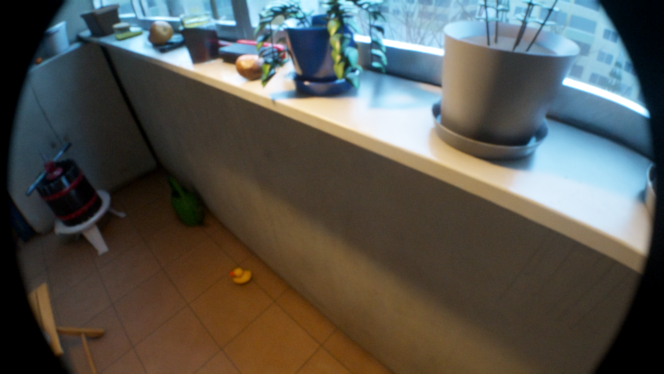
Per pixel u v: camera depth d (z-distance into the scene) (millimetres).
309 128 563
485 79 219
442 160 265
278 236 1060
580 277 327
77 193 1373
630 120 260
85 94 1537
